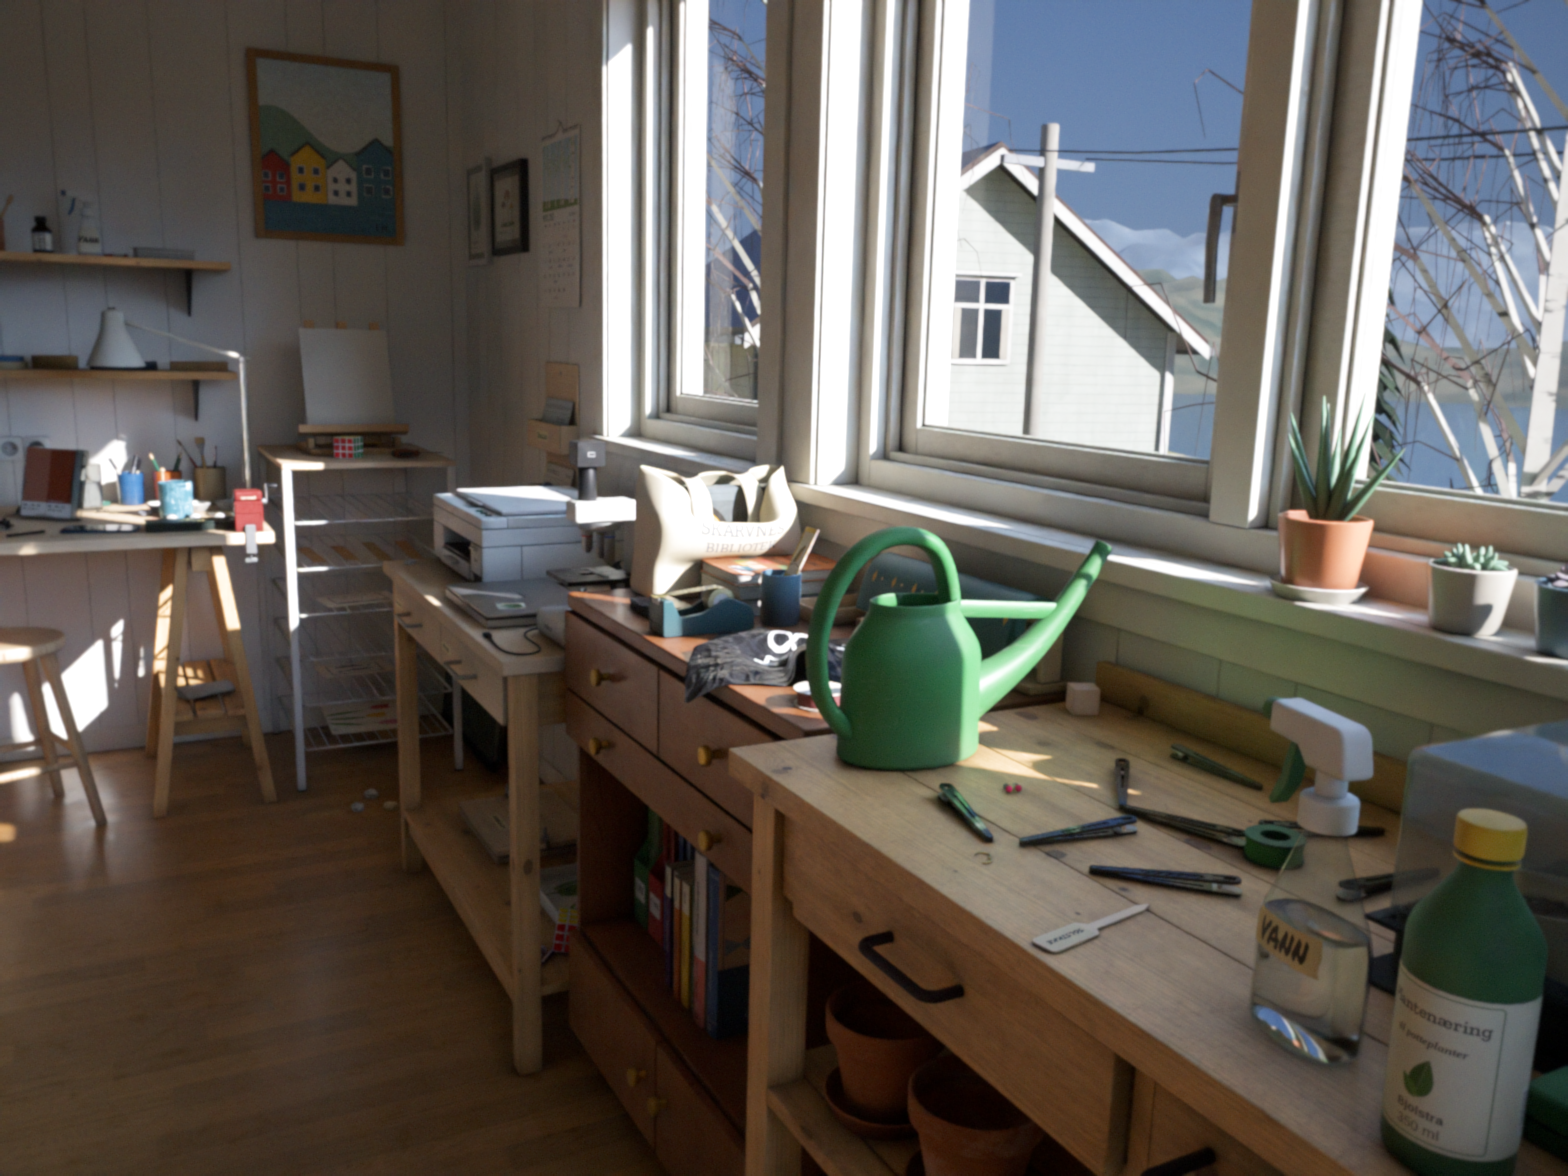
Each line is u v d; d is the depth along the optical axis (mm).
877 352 2103
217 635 3904
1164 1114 824
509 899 2530
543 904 2492
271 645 3945
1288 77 1347
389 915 2797
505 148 3577
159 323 3675
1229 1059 760
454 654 2398
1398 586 1273
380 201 3876
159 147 3594
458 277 4042
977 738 1303
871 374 2111
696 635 1788
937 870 1018
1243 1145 766
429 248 3985
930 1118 1098
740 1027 1835
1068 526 1704
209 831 3230
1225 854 1067
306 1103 2117
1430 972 640
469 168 3840
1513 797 1104
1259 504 1437
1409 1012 654
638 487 2037
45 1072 2184
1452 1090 639
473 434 4101
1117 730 1402
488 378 3898
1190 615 1405
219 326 3749
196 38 3587
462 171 3988
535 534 2602
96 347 3273
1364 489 1239
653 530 2000
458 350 4084
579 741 2036
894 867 1035
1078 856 1054
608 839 2156
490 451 3935
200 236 3683
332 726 3704
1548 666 1039
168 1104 2104
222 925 2730
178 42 3569
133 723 3839
